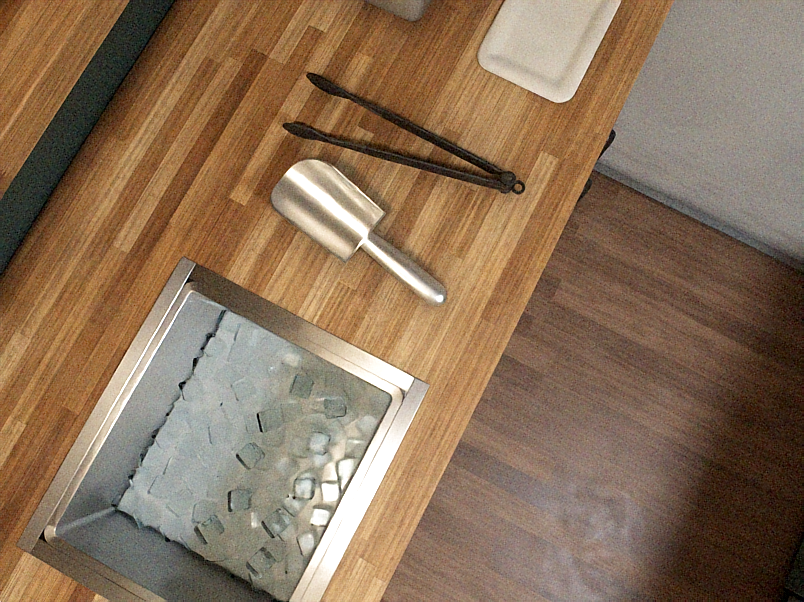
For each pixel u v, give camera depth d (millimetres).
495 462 1467
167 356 623
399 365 588
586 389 1495
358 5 649
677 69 1113
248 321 743
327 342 590
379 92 633
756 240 1552
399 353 590
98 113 627
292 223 553
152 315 594
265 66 637
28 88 462
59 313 596
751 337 1515
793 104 1045
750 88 1065
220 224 610
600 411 1486
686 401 1490
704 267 1543
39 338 592
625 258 1547
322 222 596
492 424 1481
